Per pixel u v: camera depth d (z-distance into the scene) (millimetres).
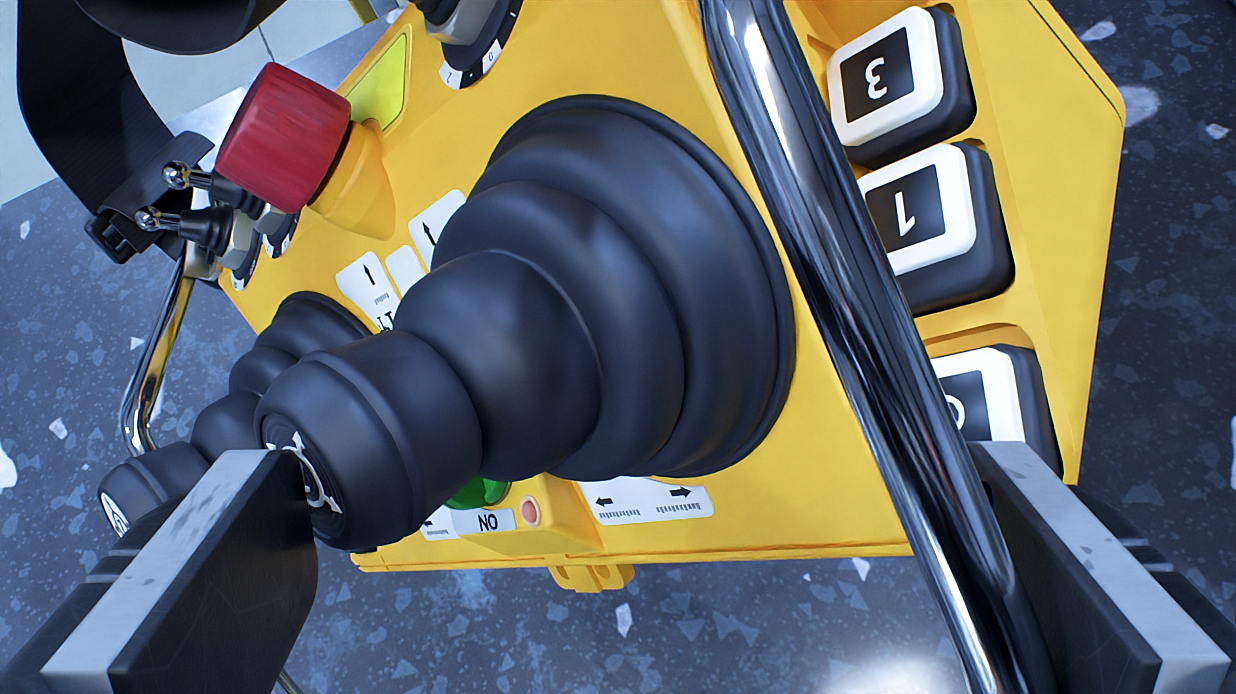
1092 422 370
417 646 386
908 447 69
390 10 628
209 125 505
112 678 65
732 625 367
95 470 442
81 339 470
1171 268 386
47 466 447
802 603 365
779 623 364
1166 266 387
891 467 70
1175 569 346
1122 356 377
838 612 361
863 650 355
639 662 368
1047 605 77
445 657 382
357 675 386
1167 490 356
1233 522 349
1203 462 358
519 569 389
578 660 372
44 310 480
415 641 386
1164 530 352
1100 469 363
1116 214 398
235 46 1595
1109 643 68
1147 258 389
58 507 438
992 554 70
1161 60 420
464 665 379
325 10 1588
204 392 446
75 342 470
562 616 379
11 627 421
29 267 492
